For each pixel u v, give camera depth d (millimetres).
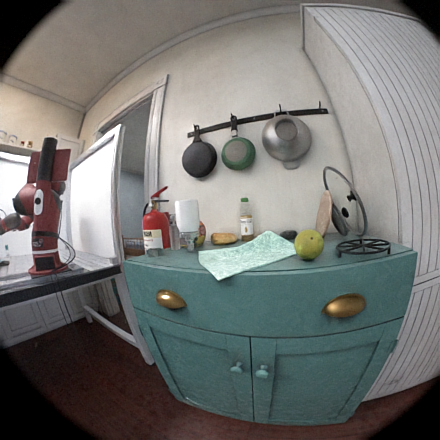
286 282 282
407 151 267
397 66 233
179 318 358
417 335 202
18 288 185
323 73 565
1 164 358
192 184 857
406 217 275
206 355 343
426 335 181
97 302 1199
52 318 639
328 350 239
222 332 320
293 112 689
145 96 1035
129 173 4783
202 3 596
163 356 399
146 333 407
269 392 271
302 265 309
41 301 602
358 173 542
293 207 701
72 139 1234
